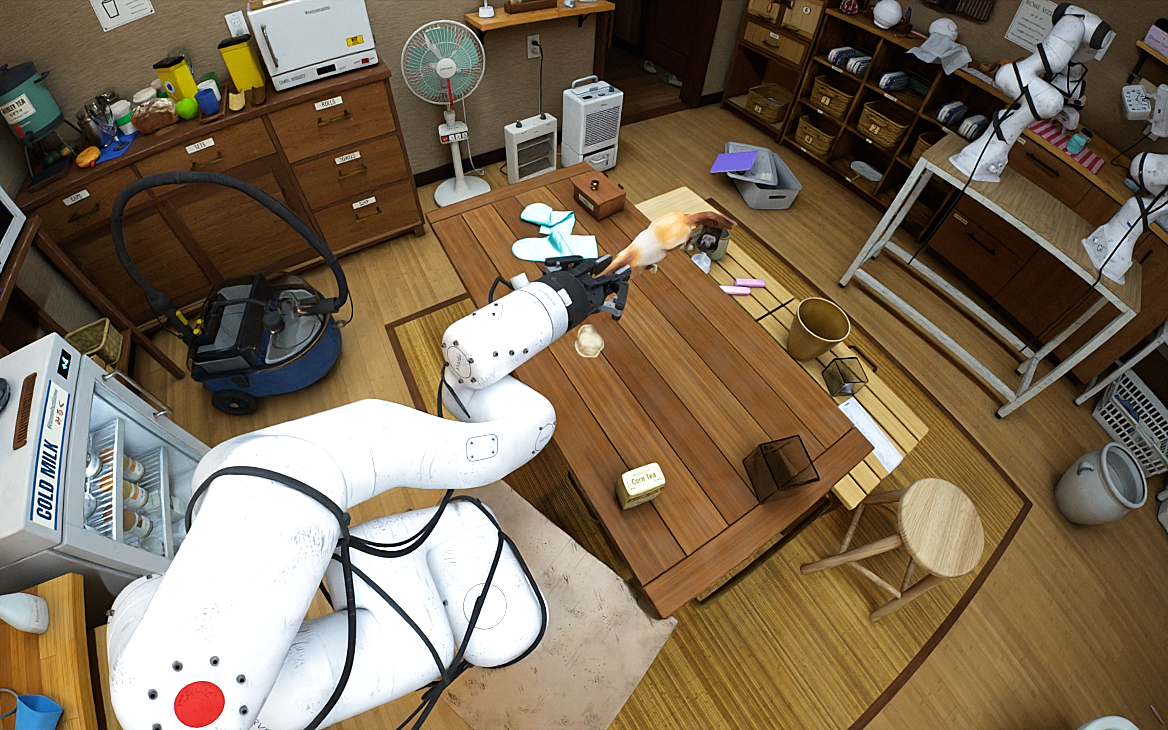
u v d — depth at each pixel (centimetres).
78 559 60.7
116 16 120.3
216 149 140.0
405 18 179.0
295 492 23.2
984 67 165.6
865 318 182.1
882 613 103.6
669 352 86.3
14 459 55.1
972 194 128.2
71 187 117.2
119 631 17.6
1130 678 74.0
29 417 60.5
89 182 121.0
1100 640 86.6
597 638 60.9
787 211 230.0
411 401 159.4
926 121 197.5
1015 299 168.7
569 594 65.2
